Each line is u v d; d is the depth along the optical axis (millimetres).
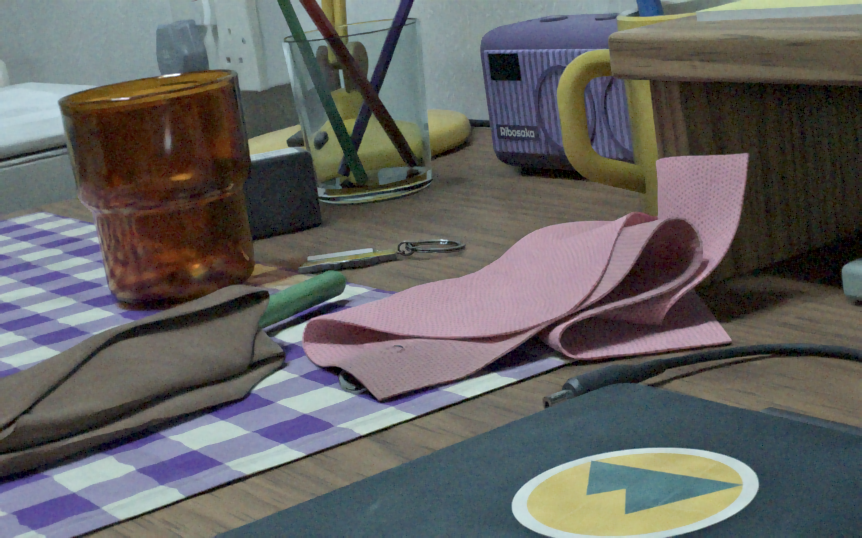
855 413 477
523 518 383
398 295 630
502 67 901
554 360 566
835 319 570
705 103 624
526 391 542
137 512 480
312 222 857
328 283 678
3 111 1314
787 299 603
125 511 482
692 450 410
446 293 629
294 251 810
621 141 840
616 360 560
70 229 954
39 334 712
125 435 548
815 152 660
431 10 1190
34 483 518
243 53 1372
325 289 676
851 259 645
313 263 756
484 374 562
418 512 397
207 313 617
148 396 559
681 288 581
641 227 596
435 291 631
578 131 732
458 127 1038
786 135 650
